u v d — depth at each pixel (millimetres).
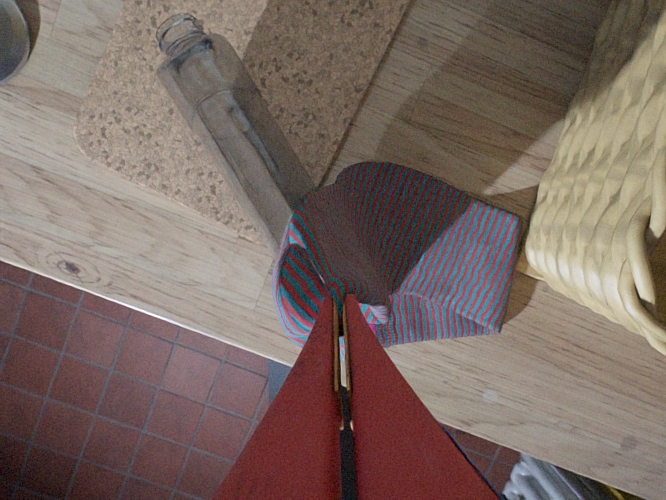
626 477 314
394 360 299
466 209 285
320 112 273
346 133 279
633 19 233
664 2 206
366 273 178
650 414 309
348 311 136
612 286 187
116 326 1213
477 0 271
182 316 291
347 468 684
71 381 1230
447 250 286
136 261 286
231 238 286
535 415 307
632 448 312
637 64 208
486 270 284
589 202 215
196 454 1268
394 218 284
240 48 267
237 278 289
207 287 289
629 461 313
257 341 295
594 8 274
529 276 294
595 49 268
